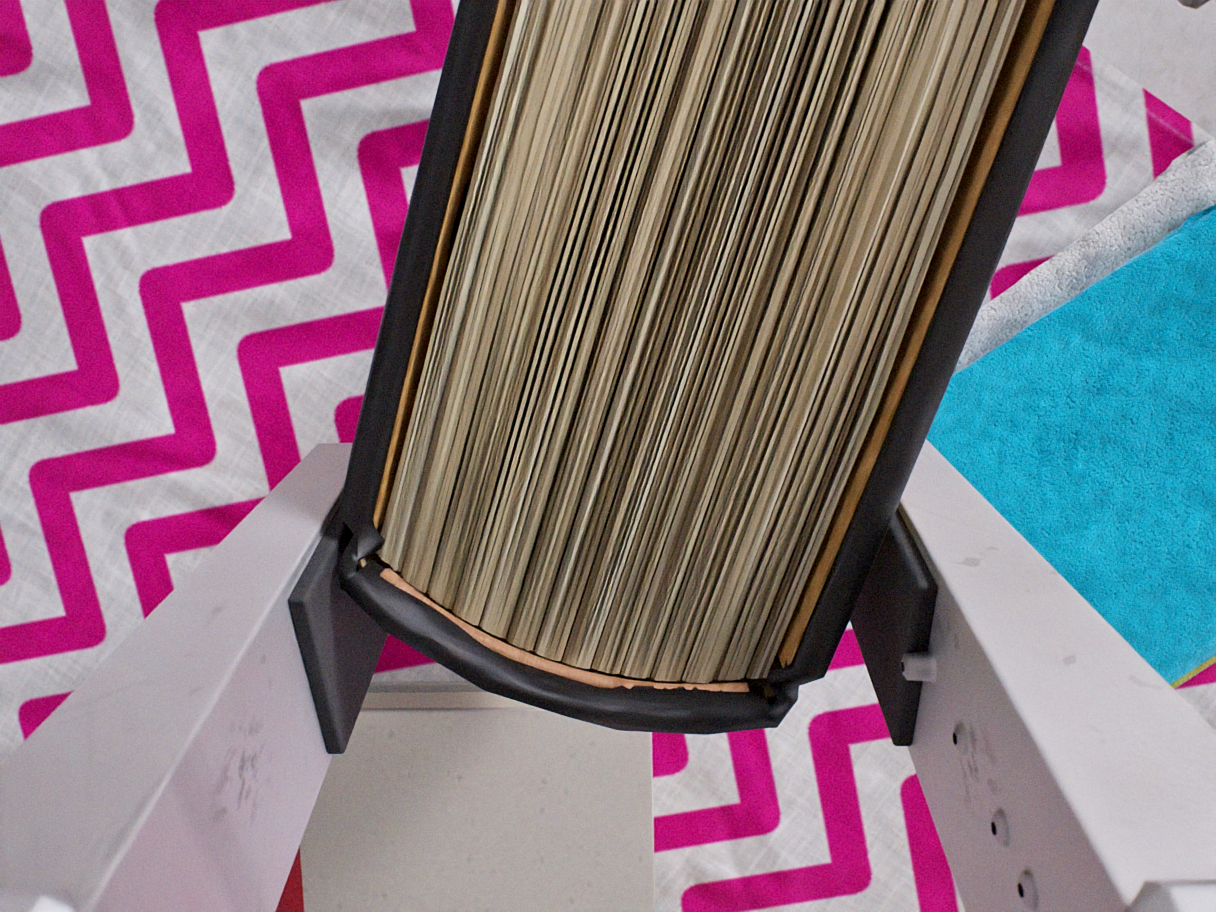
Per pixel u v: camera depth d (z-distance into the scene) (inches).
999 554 3.35
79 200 11.27
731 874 12.03
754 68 3.53
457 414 3.66
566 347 3.61
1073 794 2.33
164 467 11.65
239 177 11.15
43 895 2.01
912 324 3.62
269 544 3.62
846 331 3.60
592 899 11.07
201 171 11.16
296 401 11.47
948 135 3.45
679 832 11.99
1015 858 2.66
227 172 11.15
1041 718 2.58
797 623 3.69
